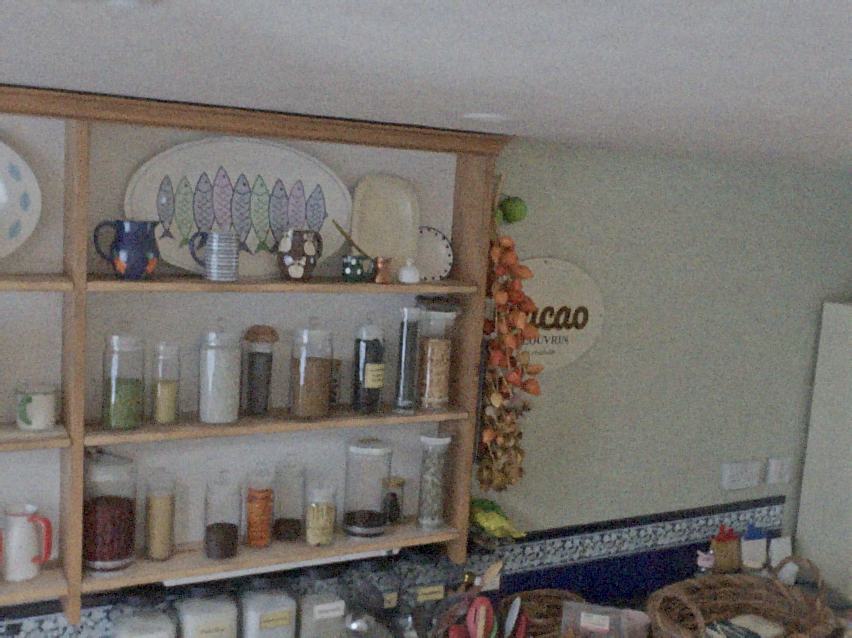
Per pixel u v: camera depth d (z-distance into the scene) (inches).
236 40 40.22
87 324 86.05
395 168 98.66
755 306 127.47
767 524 134.64
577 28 31.67
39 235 82.99
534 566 115.11
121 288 80.88
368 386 94.13
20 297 82.99
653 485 123.22
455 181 102.07
